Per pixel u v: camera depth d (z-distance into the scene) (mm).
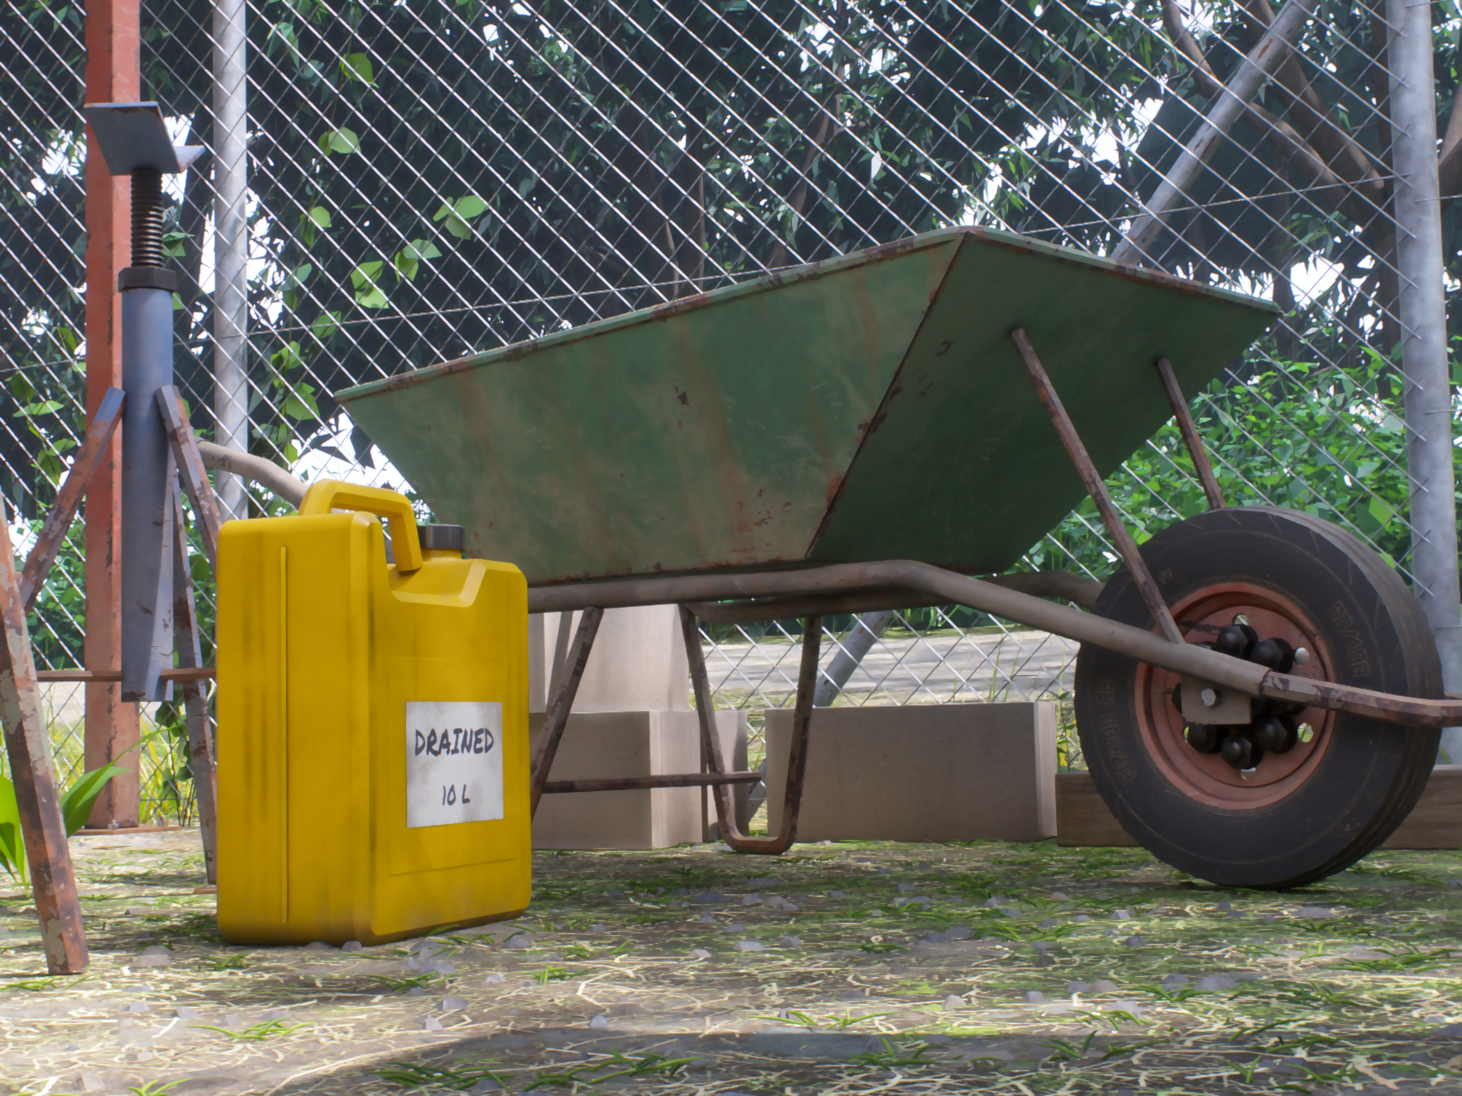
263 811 1636
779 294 2023
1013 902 1881
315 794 1619
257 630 1650
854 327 1987
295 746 1629
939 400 2048
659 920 1742
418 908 1669
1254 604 1964
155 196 2059
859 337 1988
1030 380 2109
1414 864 2260
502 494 2363
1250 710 1905
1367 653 1854
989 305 1973
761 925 1713
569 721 2923
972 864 2410
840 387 2024
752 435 2113
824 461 2071
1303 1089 888
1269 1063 962
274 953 1584
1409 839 2514
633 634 3104
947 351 1993
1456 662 2914
